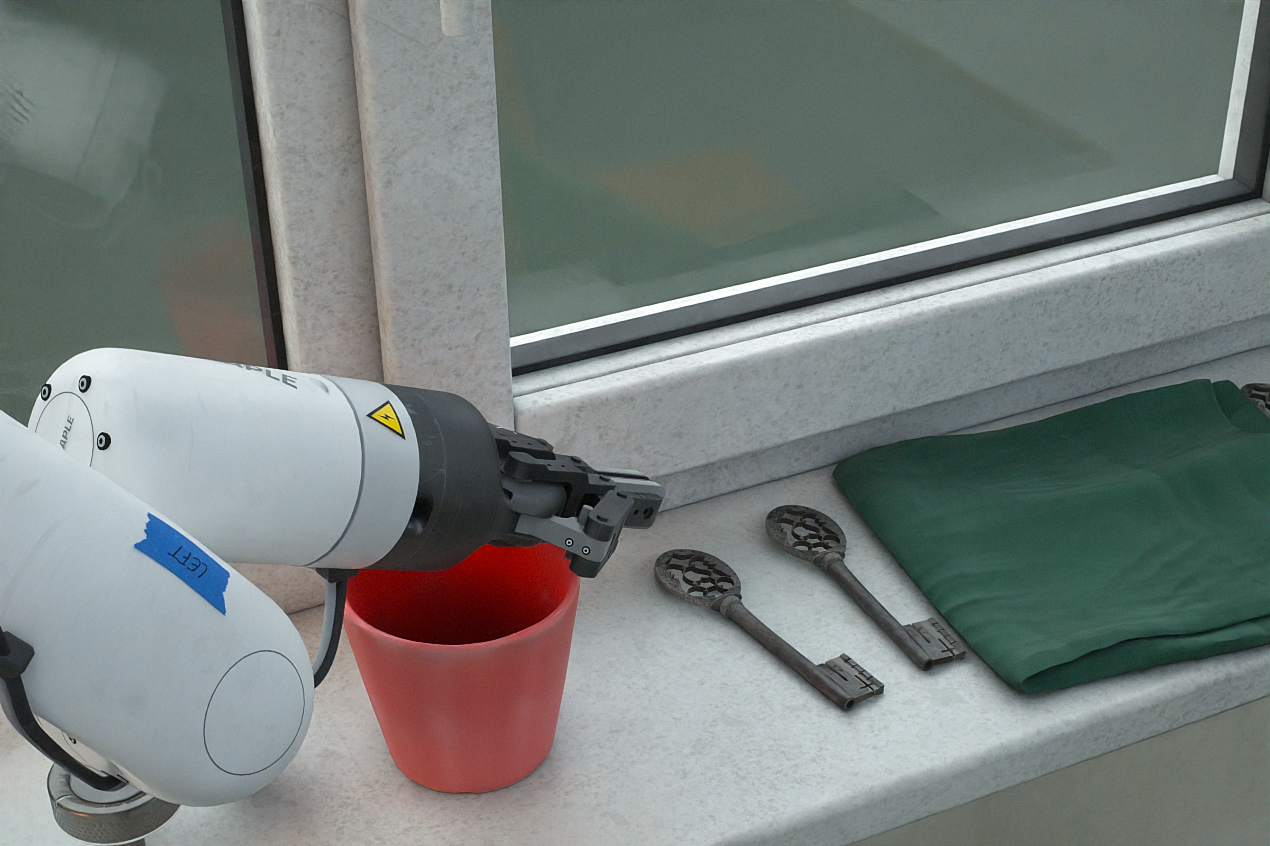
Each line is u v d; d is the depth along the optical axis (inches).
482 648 32.05
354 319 36.44
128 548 23.94
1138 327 44.31
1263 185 45.89
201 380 27.13
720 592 39.26
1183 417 44.17
